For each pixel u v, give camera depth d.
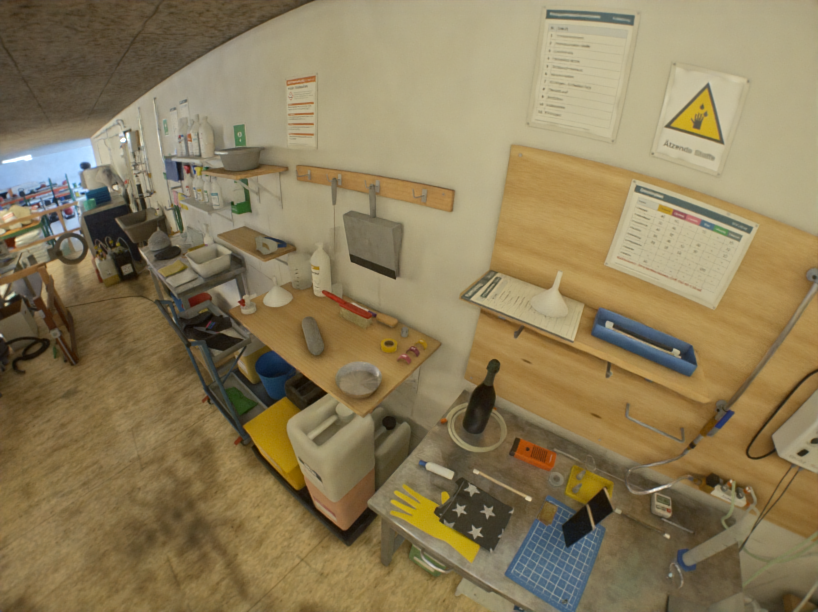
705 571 0.556
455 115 0.812
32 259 3.679
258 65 1.192
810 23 0.251
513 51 0.637
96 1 0.543
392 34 0.792
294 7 0.925
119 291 3.263
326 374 1.032
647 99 0.513
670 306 0.648
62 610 0.751
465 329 1.123
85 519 1.143
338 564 1.274
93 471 1.395
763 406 0.544
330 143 1.139
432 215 1.010
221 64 1.360
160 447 1.668
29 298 2.924
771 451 0.529
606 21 0.481
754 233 0.461
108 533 1.128
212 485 1.533
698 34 0.386
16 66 0.764
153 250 2.262
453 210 0.955
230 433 1.868
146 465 1.537
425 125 0.881
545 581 0.617
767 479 0.569
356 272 1.359
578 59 0.559
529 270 0.866
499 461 0.955
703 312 0.596
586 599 0.564
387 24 0.783
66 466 1.360
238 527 1.356
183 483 1.501
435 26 0.711
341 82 0.982
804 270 0.409
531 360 0.982
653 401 0.759
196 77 1.576
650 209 0.598
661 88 0.484
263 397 2.026
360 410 0.915
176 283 1.797
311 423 1.080
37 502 1.111
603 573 0.615
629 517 0.740
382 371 1.065
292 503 1.530
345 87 0.983
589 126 0.619
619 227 0.662
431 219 1.019
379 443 1.469
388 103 0.918
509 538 0.731
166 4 0.698
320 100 1.074
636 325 0.680
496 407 1.159
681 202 0.546
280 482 1.602
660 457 0.795
